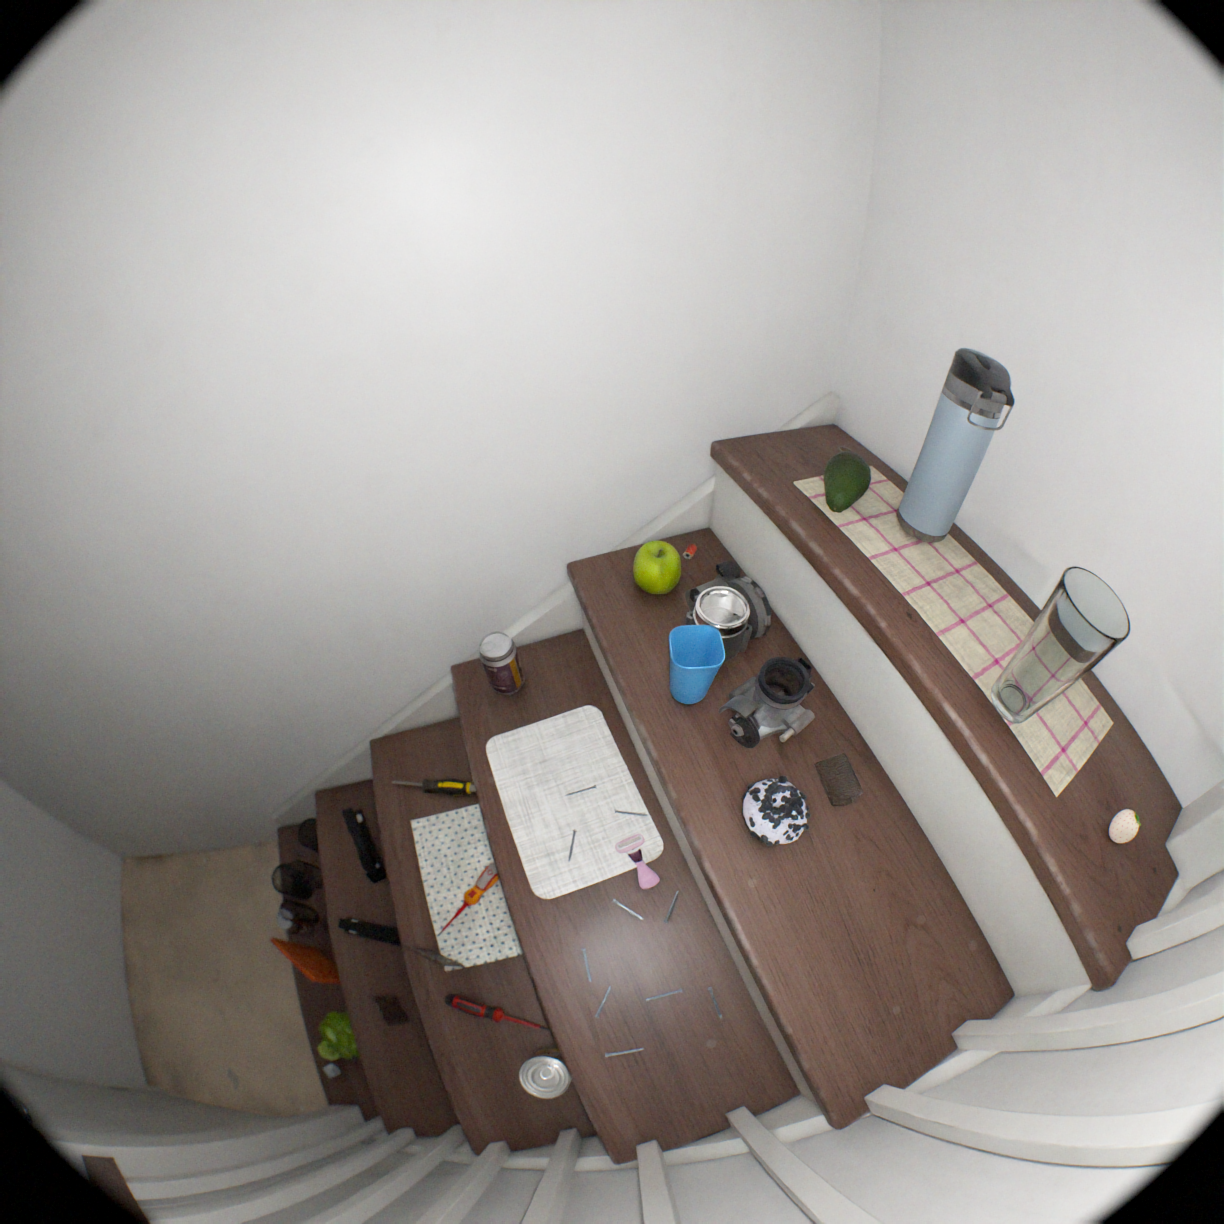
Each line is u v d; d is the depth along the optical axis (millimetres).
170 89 146
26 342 224
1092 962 205
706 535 866
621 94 369
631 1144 342
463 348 548
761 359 710
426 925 702
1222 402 188
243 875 1123
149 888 981
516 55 301
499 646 779
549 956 546
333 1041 632
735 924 435
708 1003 495
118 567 500
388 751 947
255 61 183
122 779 783
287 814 1081
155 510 487
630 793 723
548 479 737
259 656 742
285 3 138
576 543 849
